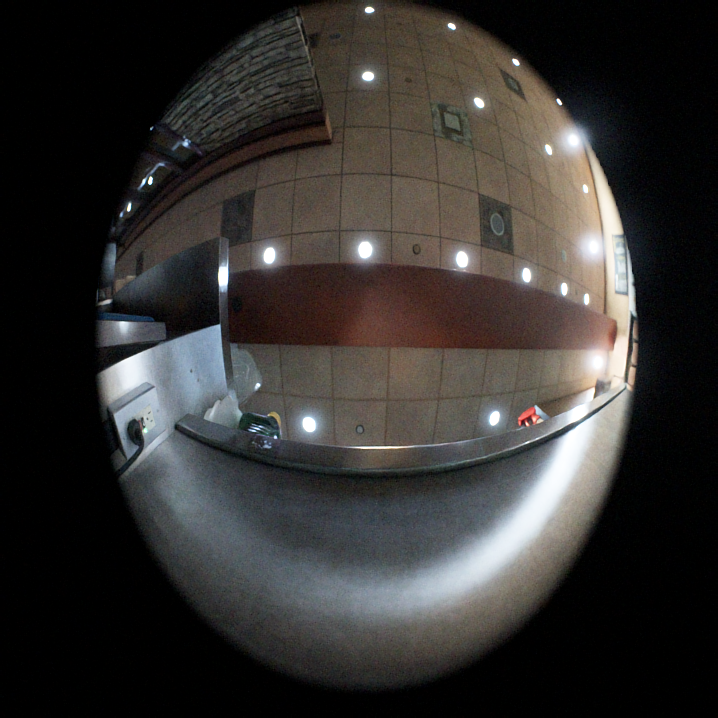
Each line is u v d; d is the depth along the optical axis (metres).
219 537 0.137
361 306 1.746
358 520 0.205
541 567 0.084
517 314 1.737
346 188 2.040
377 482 0.264
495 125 1.757
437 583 0.125
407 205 2.071
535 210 1.976
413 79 1.687
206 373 0.407
